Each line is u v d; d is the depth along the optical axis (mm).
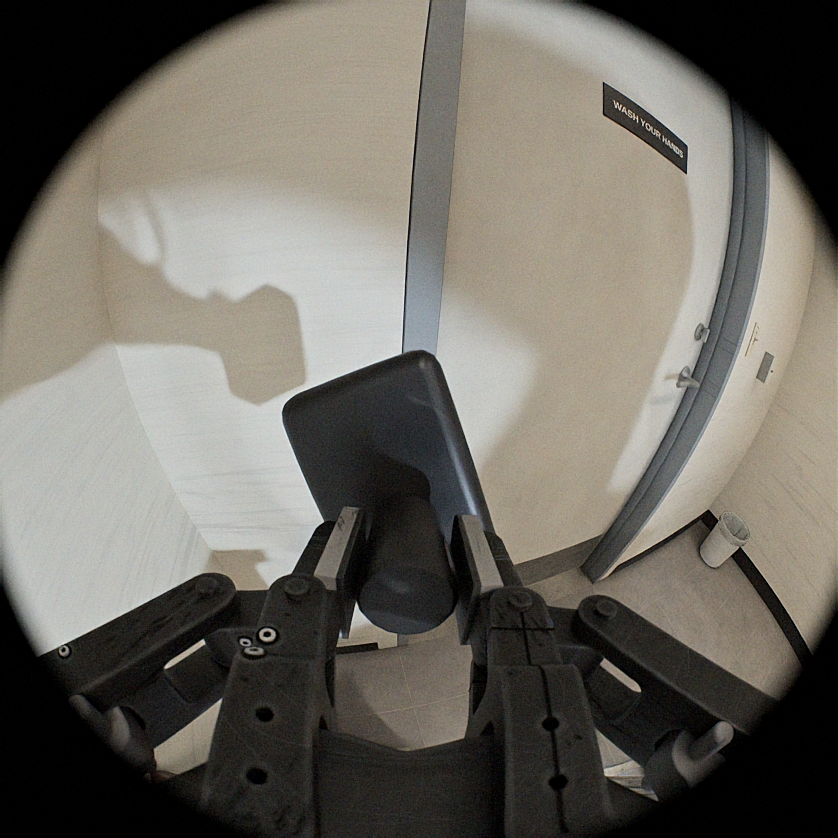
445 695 779
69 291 129
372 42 125
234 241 221
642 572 1179
